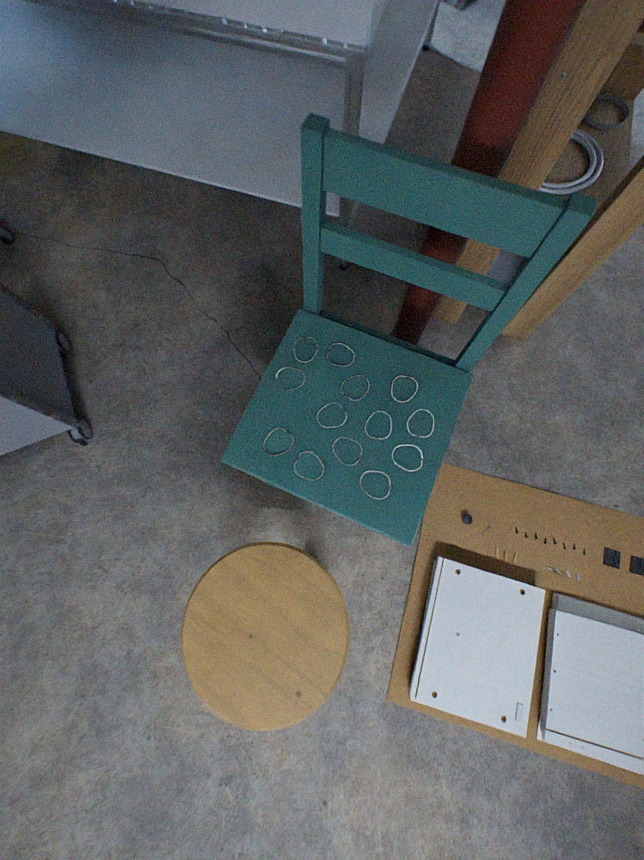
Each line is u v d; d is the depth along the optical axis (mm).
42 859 1009
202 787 1043
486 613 1090
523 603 1094
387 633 1134
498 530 1201
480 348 796
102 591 1189
